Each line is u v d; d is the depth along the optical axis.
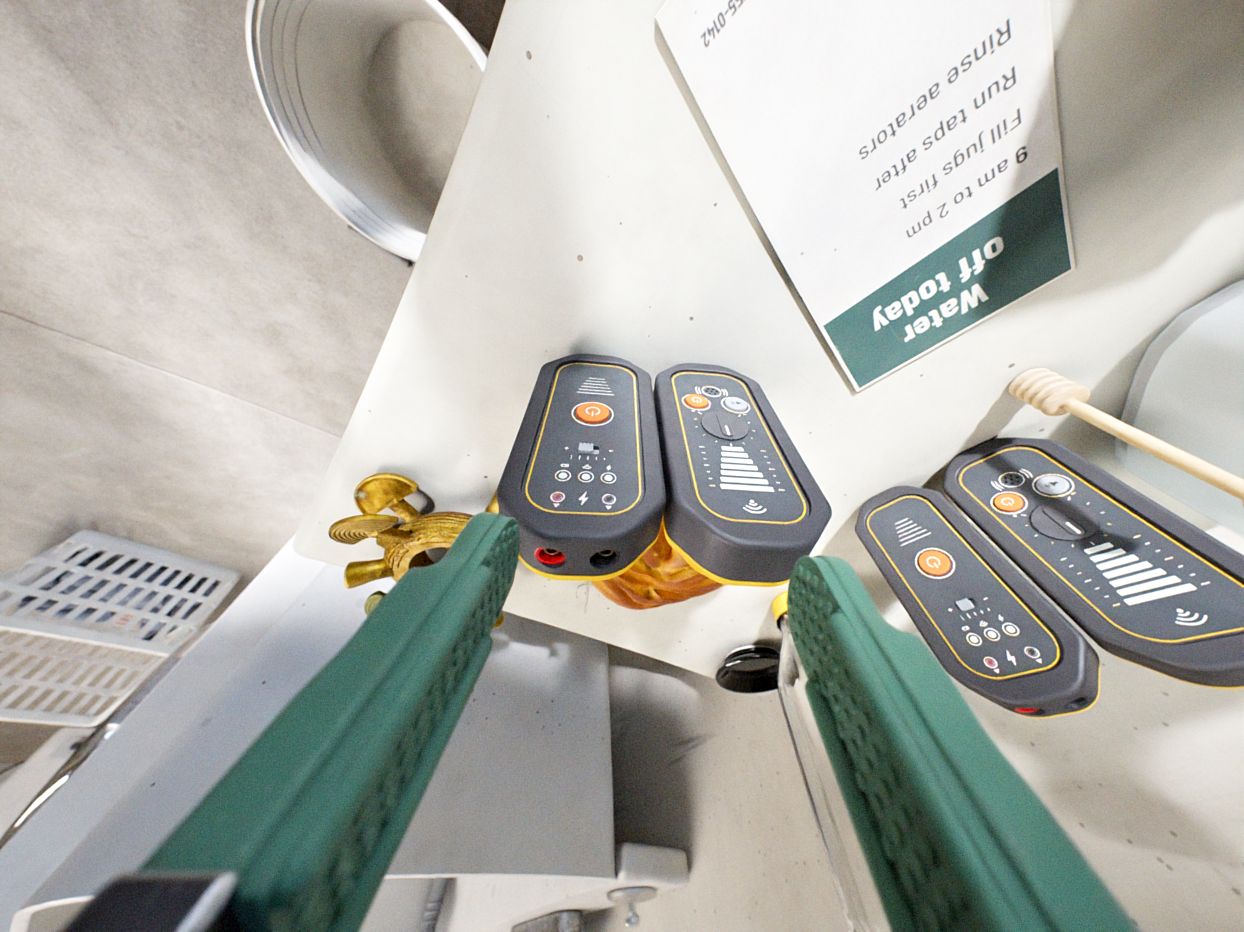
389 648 0.072
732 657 0.481
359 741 0.060
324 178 0.595
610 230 0.198
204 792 0.384
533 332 0.228
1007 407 0.275
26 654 1.520
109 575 1.322
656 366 0.244
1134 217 0.210
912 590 0.272
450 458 0.284
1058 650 0.218
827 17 0.159
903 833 0.071
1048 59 0.171
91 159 0.793
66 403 1.083
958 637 0.245
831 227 0.200
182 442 1.165
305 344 1.000
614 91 0.168
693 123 0.175
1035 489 0.259
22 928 0.361
